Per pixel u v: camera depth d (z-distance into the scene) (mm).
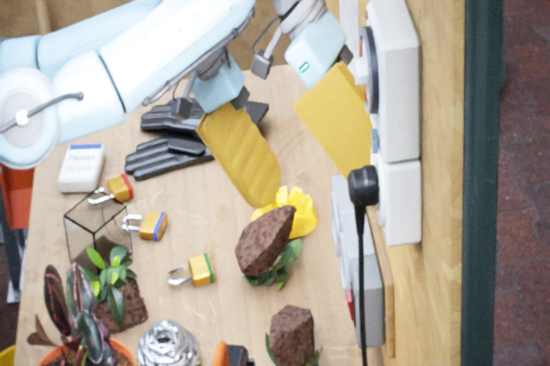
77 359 1607
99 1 3141
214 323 1889
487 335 1228
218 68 1905
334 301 1903
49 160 2262
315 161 2187
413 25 1260
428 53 1205
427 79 1224
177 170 2202
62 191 2176
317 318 1878
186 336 1815
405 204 1318
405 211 1322
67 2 3134
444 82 1135
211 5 1538
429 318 1341
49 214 2137
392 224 1328
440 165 1193
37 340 1608
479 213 1164
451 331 1221
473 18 1075
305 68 1567
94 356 1590
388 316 1626
